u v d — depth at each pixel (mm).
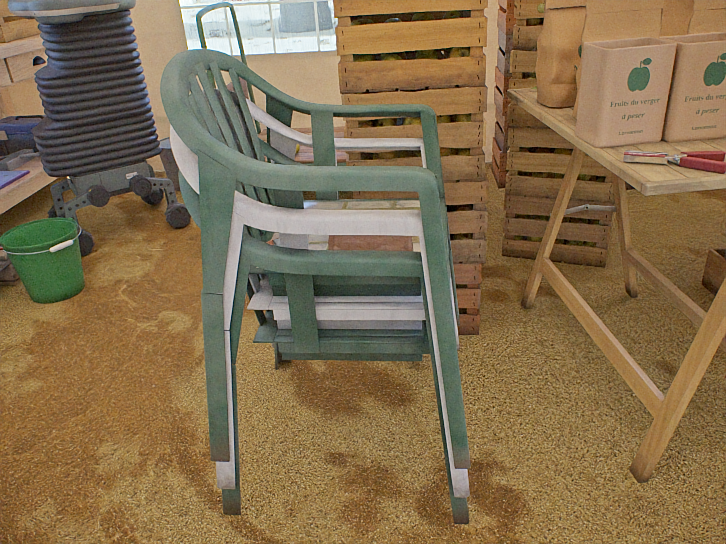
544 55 1599
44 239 2522
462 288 1979
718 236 2583
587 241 2444
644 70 1248
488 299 2247
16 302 2444
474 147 1761
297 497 1489
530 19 2146
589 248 2391
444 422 1276
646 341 1962
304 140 1540
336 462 1582
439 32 1625
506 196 2420
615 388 1771
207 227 1144
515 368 1880
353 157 1786
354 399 1797
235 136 1413
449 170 1787
